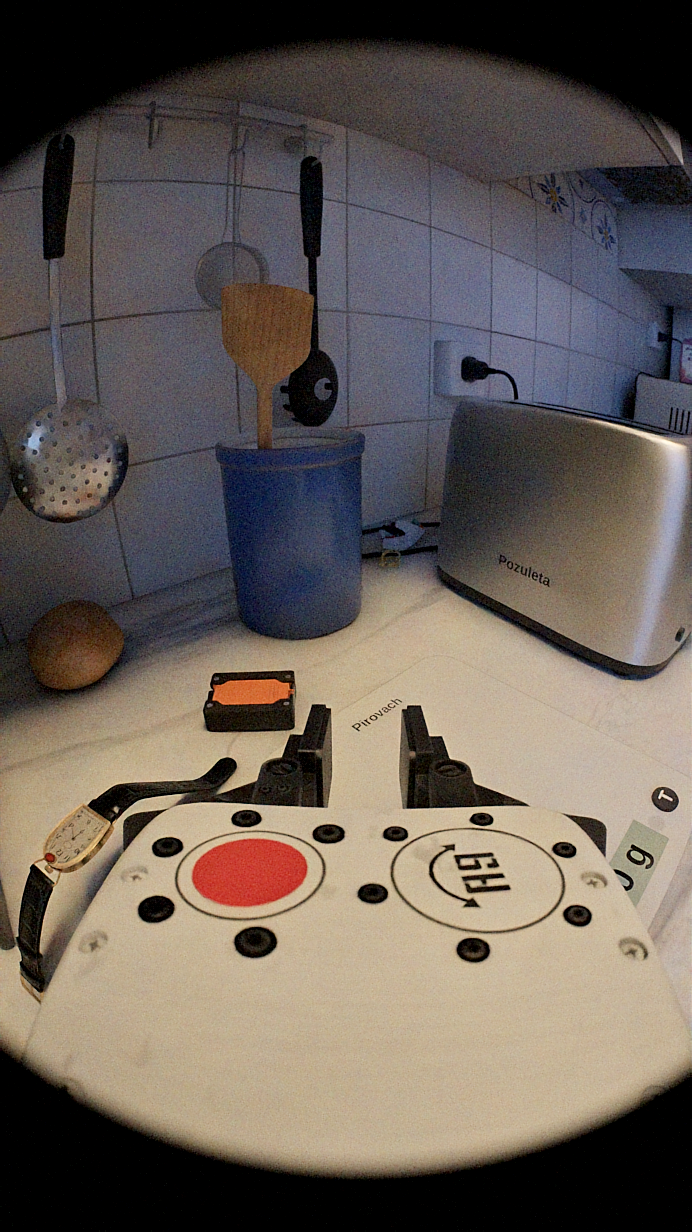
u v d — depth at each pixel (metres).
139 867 0.070
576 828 0.084
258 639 0.397
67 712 0.303
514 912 0.060
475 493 0.406
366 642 0.393
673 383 0.889
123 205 0.281
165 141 0.264
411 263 0.513
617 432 0.283
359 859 0.076
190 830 0.083
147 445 0.414
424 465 0.680
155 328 0.366
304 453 0.318
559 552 0.350
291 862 0.074
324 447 0.322
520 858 0.075
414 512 0.701
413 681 0.318
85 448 0.314
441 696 0.304
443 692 0.307
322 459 0.325
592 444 0.299
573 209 0.666
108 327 0.336
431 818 0.092
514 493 0.370
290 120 0.319
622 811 0.210
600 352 0.921
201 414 0.438
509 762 0.250
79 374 0.339
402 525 0.572
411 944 0.054
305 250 0.367
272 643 0.391
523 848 0.078
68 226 0.261
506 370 0.720
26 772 0.247
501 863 0.073
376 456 0.614
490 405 0.368
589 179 0.642
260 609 0.386
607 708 0.310
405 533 0.557
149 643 0.389
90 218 0.269
